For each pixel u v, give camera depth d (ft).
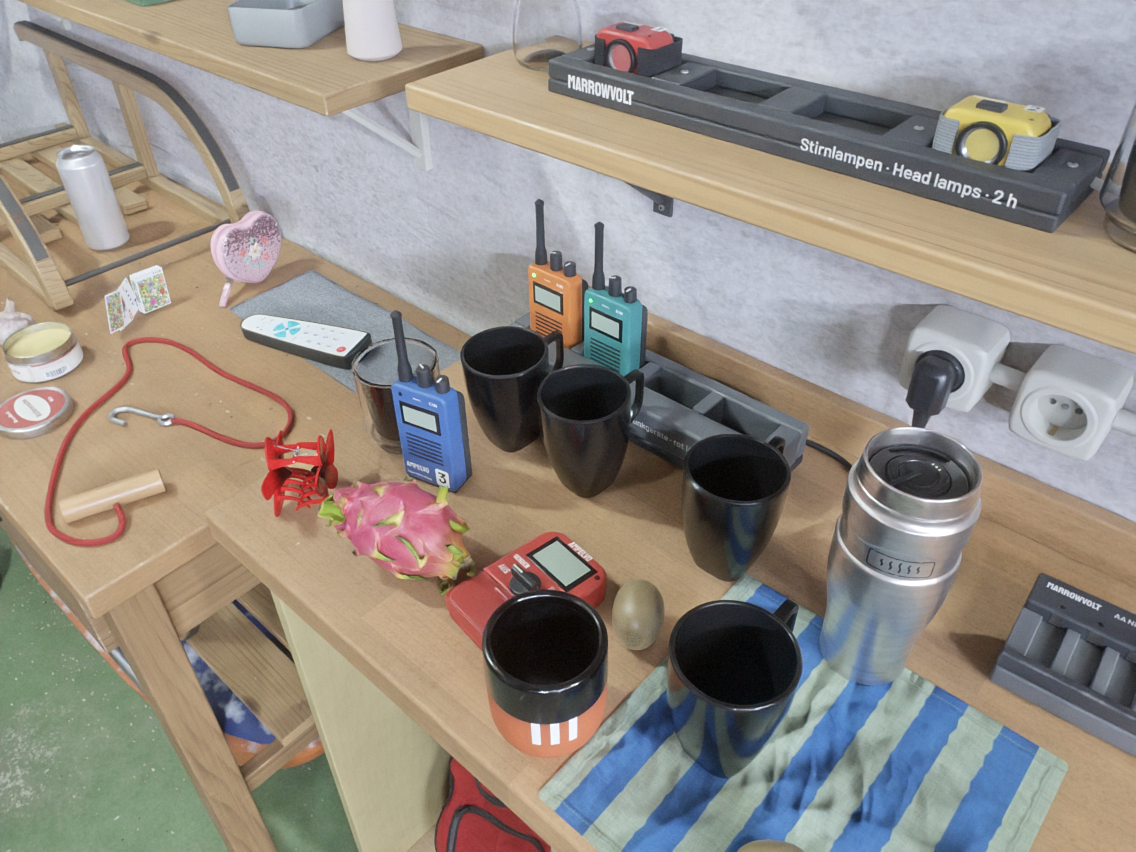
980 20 1.982
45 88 6.245
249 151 4.624
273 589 2.478
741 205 1.868
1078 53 1.884
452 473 2.588
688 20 2.486
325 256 4.604
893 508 1.740
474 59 3.075
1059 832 1.817
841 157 1.881
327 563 2.442
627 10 2.609
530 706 1.785
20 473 3.258
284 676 4.196
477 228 3.606
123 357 3.825
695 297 2.968
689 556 2.435
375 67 2.889
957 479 1.798
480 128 2.317
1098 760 1.939
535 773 1.942
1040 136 1.698
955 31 2.028
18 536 3.348
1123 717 1.896
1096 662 2.052
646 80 2.166
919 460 1.837
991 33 1.979
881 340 2.554
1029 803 1.863
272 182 4.614
